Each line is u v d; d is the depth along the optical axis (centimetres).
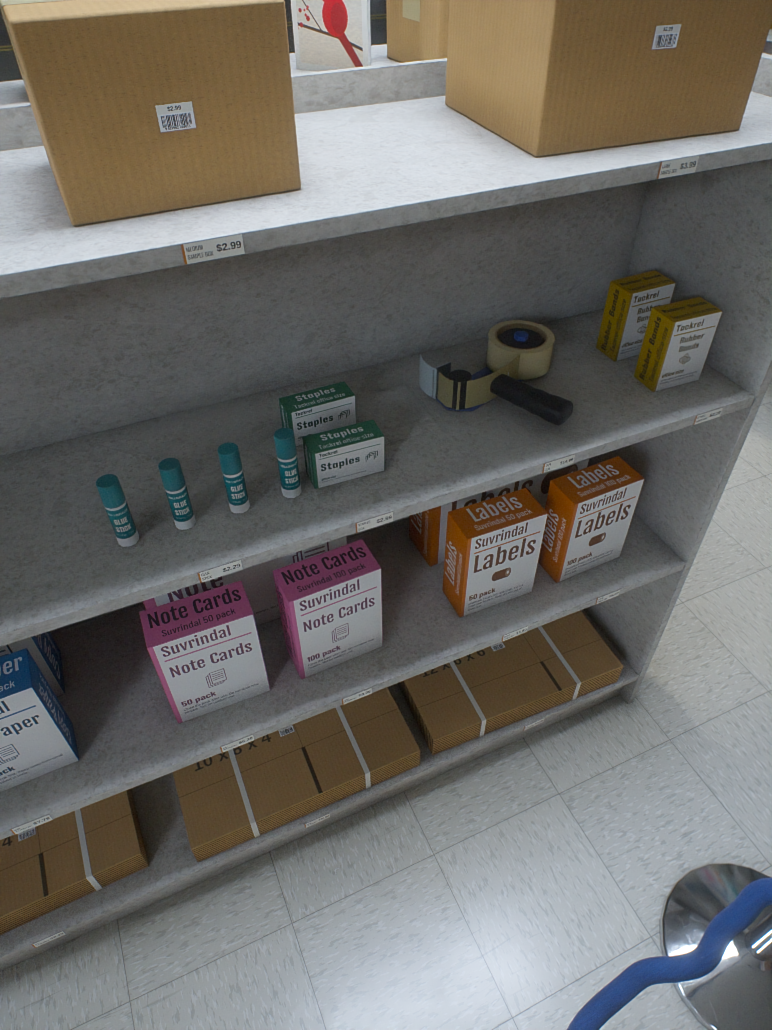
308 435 91.5
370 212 63.3
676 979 78.0
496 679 152.3
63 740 101.1
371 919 134.7
